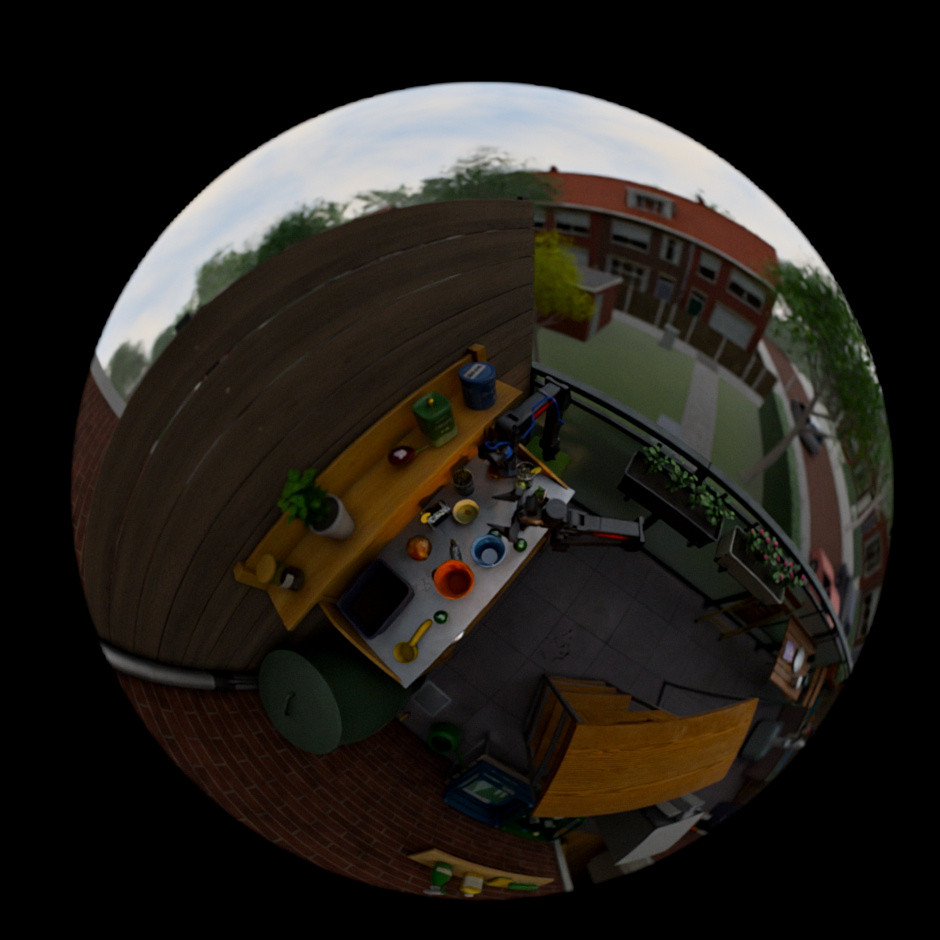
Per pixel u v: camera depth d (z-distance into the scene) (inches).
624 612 61.47
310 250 9.96
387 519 25.75
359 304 16.83
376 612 33.85
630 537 28.07
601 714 26.02
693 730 16.85
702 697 41.41
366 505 26.74
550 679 53.34
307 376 17.43
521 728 48.68
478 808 24.67
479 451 34.06
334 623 30.47
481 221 17.75
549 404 29.84
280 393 16.15
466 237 18.55
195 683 11.02
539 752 32.75
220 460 13.82
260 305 10.14
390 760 32.35
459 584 36.44
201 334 7.31
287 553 24.15
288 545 23.83
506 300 30.11
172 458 9.28
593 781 16.51
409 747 41.32
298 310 13.01
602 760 18.46
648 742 18.32
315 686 22.42
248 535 19.36
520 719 50.17
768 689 29.53
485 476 45.07
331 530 21.58
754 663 39.67
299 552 24.56
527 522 29.38
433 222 14.90
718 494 31.74
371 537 25.05
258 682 21.62
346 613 31.72
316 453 22.73
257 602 23.34
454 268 20.91
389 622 32.51
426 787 28.43
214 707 11.79
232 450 14.56
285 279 10.29
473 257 21.28
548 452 41.85
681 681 46.92
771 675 19.61
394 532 40.06
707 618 50.74
